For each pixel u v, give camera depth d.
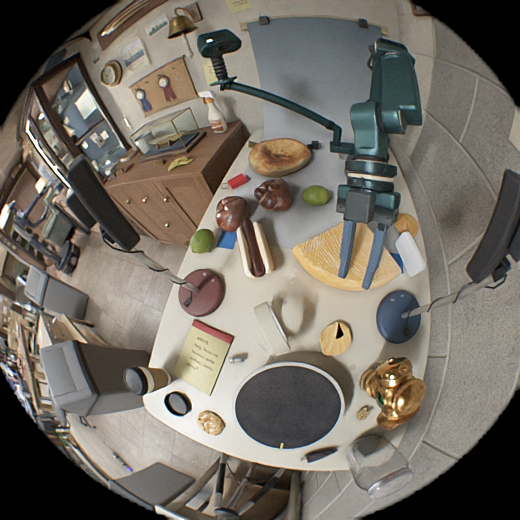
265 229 0.452
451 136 0.195
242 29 0.294
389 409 0.131
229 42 0.181
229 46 0.194
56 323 0.665
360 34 0.214
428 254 0.347
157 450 0.542
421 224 0.393
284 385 0.244
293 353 0.305
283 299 0.362
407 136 0.421
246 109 0.691
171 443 0.609
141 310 1.194
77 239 1.988
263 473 0.466
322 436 0.177
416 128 0.346
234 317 0.359
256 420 0.214
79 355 0.435
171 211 0.870
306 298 0.355
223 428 0.234
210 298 0.369
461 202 0.211
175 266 1.342
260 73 0.490
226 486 0.296
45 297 0.744
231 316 0.361
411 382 0.127
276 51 0.384
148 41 0.274
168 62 0.423
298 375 0.250
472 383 0.073
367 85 0.416
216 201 0.536
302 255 0.334
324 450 0.174
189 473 0.429
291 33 0.295
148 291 1.270
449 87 0.114
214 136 0.694
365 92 0.448
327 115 0.593
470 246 0.187
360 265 0.303
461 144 0.169
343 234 0.245
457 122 0.152
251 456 0.188
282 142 0.583
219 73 0.285
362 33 0.206
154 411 0.253
